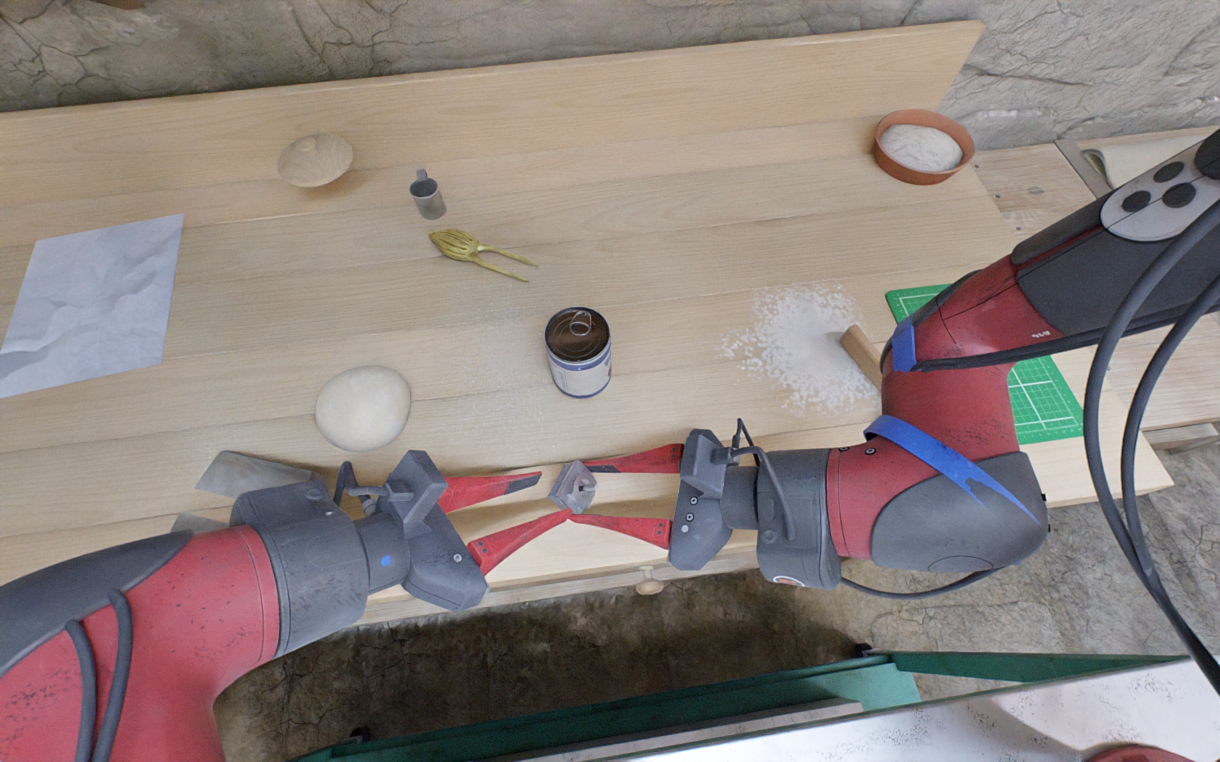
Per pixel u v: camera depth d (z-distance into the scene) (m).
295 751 1.233
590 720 1.065
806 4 0.762
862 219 0.797
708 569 1.211
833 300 0.728
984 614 1.343
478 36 0.741
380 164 0.855
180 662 0.254
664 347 0.699
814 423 0.646
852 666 1.114
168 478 0.626
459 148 0.848
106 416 0.664
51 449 0.645
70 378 0.690
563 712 1.083
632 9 0.738
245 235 0.800
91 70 0.710
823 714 0.979
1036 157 0.931
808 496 0.387
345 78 0.768
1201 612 1.340
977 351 0.382
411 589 0.377
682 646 1.320
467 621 1.355
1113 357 0.745
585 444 0.638
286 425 0.655
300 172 0.726
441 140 0.831
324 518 0.341
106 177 0.810
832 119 0.894
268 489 0.349
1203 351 0.748
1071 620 1.336
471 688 1.287
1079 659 0.661
